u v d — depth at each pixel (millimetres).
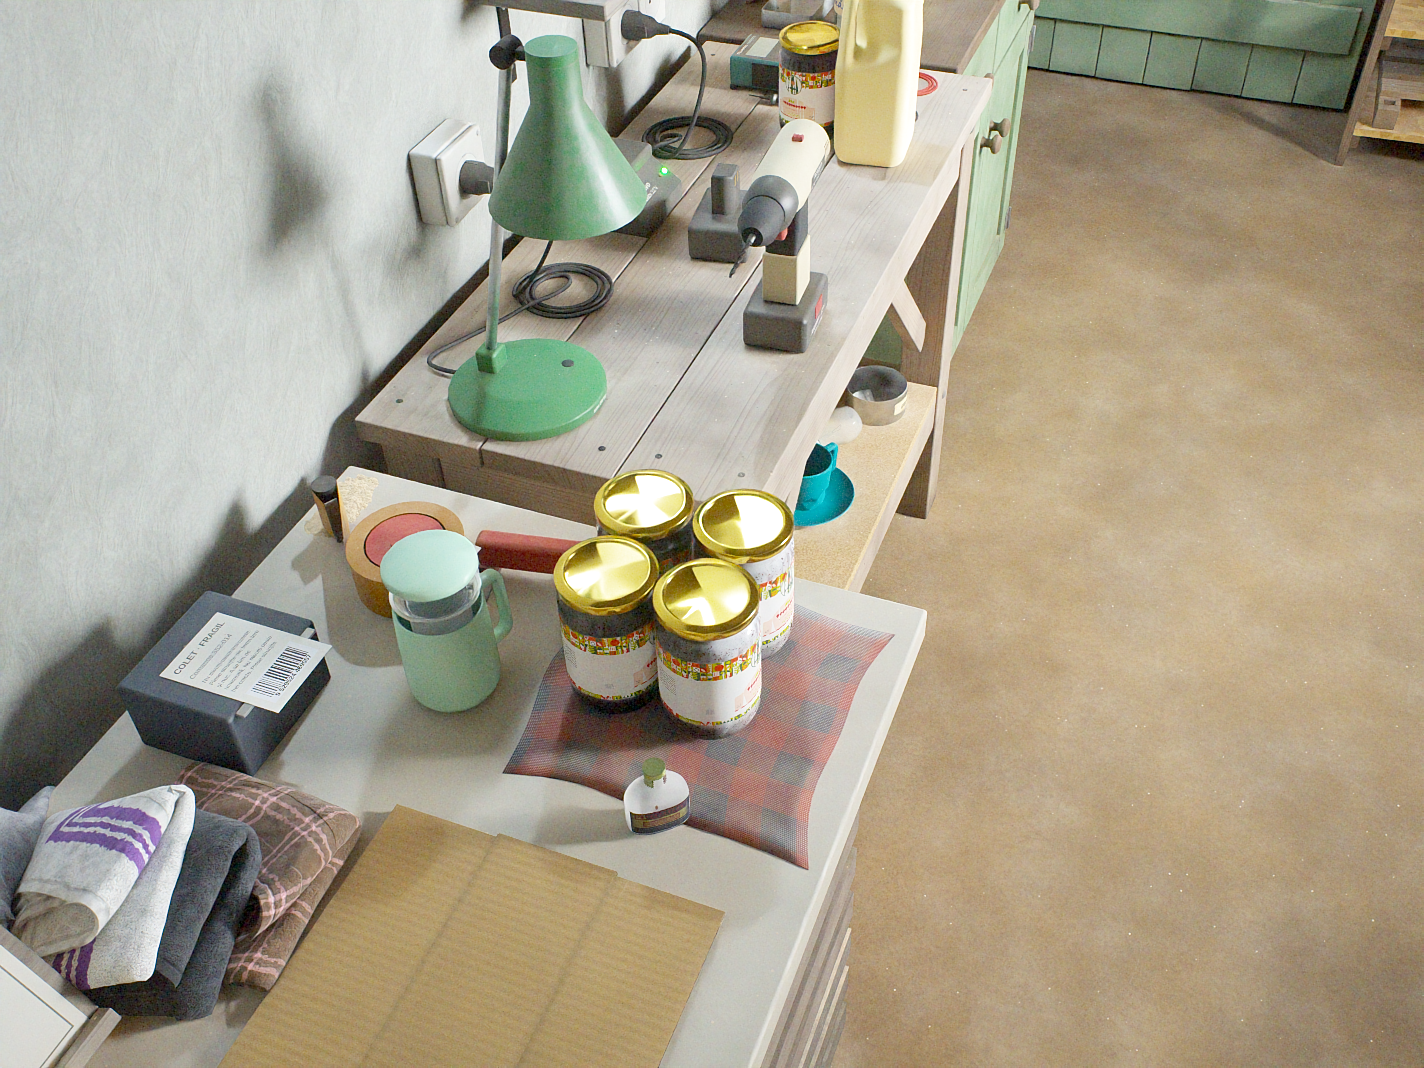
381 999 987
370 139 1423
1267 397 2746
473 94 1591
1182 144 3516
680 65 2139
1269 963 1850
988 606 2346
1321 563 2400
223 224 1245
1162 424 2693
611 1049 955
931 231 2121
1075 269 3107
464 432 1443
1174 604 2337
